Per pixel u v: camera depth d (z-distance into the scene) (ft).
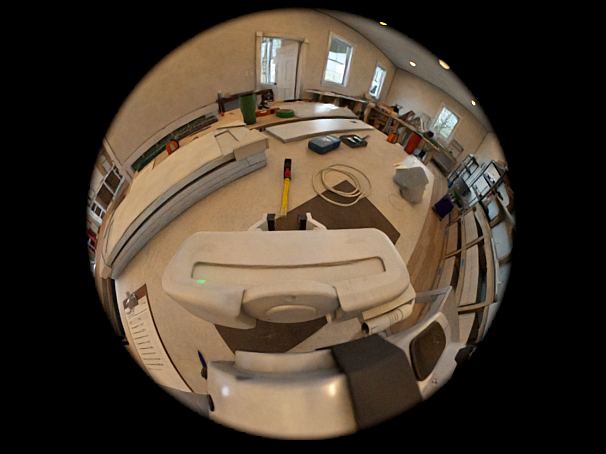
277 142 1.432
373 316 0.199
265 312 0.216
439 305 0.646
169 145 1.166
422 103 6.610
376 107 3.967
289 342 0.519
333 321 0.239
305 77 5.315
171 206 0.723
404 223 0.991
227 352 0.433
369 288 0.213
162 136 2.760
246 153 0.915
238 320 0.186
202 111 3.470
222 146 0.933
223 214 0.879
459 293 1.400
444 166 8.478
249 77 3.804
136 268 0.497
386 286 0.213
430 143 2.963
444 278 2.490
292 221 0.886
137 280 0.451
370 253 0.296
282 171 1.146
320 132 1.596
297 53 3.452
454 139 5.673
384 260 0.274
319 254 0.292
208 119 2.074
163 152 1.370
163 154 1.324
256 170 1.134
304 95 6.724
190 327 0.454
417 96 6.431
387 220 0.970
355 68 5.360
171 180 0.666
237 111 2.259
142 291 0.424
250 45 1.829
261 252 0.287
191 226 0.801
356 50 3.373
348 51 3.657
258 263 0.260
